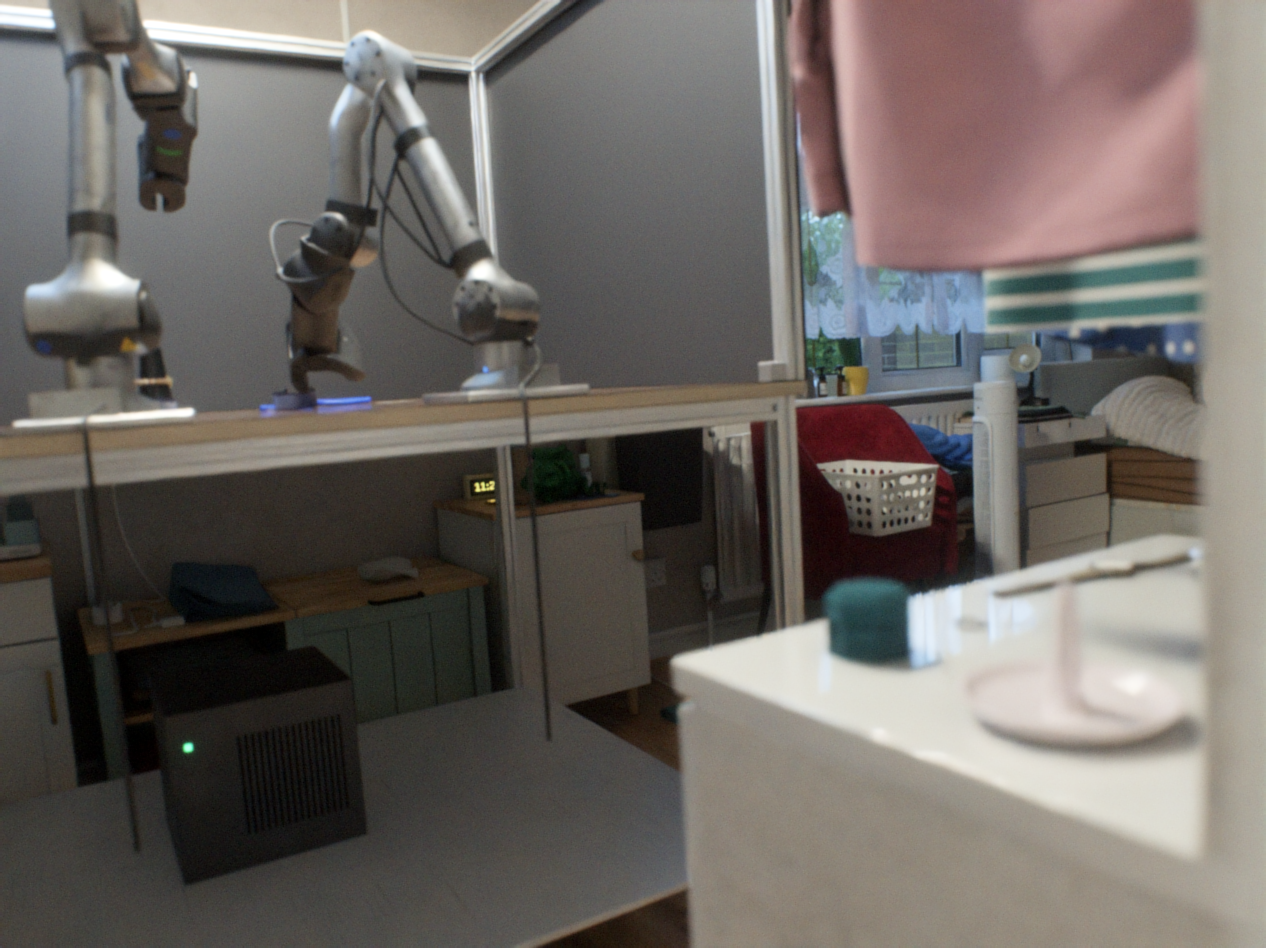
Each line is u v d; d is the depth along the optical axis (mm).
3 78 1702
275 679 1536
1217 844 324
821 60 687
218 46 1872
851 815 478
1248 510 305
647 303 1670
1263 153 117
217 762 1420
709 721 574
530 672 2457
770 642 624
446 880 1386
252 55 1916
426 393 2146
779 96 1291
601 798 1630
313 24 2481
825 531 2623
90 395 927
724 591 3204
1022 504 3530
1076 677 456
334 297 1293
